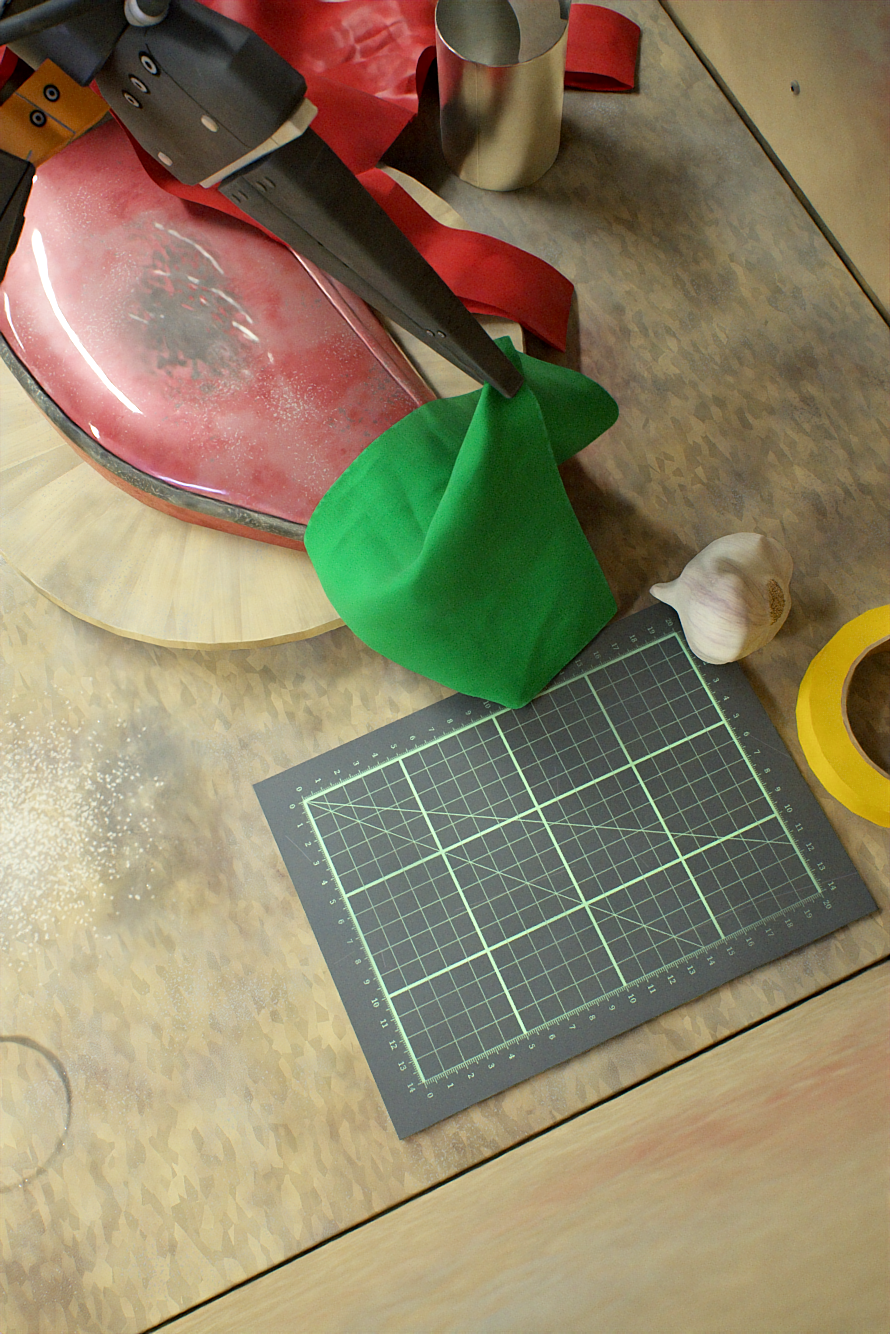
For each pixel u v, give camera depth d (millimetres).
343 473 527
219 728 561
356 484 526
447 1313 264
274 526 535
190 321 550
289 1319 355
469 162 633
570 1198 327
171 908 536
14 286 568
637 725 548
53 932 535
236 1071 513
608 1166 348
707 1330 174
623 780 540
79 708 568
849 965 514
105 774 556
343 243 393
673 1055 506
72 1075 515
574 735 548
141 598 552
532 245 637
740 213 637
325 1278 399
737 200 639
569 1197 330
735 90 654
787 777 537
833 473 587
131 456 541
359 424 534
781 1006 510
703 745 543
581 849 531
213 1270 489
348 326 552
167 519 564
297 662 569
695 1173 282
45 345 556
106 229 570
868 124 557
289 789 546
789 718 549
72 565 559
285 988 522
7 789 557
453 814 539
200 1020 520
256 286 556
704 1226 231
